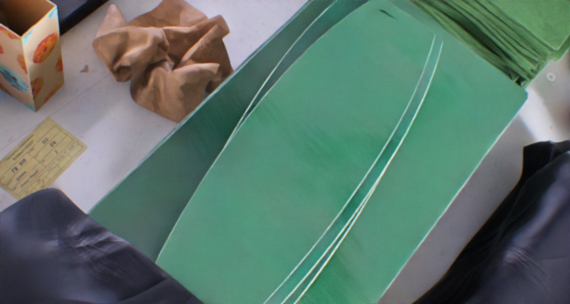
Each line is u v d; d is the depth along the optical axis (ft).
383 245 2.516
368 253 2.492
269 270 2.267
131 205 2.385
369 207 2.564
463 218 3.149
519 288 2.529
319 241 2.327
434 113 2.785
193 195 2.306
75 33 3.120
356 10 2.793
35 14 2.682
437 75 2.862
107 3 3.214
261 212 2.319
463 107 2.825
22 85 2.788
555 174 2.813
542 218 2.684
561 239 2.637
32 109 2.926
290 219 2.326
